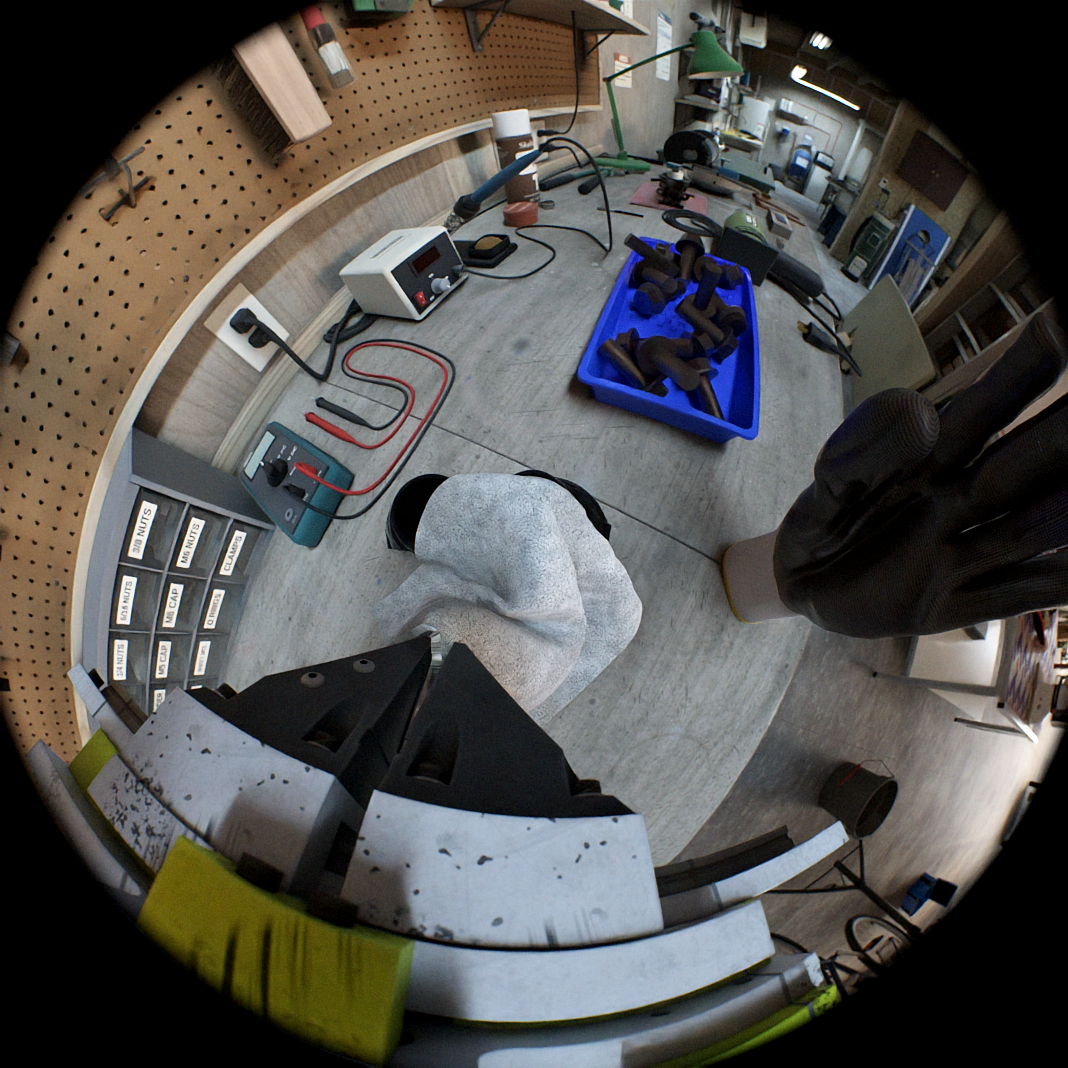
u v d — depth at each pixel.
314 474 0.202
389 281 0.241
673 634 0.196
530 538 0.153
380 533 0.241
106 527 0.092
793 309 0.263
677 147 0.413
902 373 0.710
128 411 0.118
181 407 0.194
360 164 0.179
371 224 0.280
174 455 0.175
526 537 0.154
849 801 0.495
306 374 0.317
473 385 0.267
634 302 0.242
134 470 0.098
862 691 0.780
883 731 0.678
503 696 0.068
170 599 0.148
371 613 0.224
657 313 0.242
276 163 0.100
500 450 0.246
